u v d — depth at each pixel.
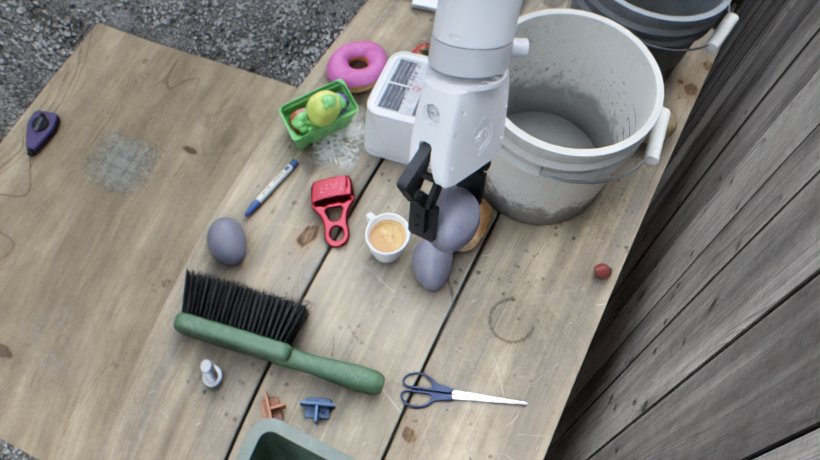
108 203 1.623
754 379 0.616
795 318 0.587
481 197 0.805
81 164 1.601
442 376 1.099
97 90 1.646
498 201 1.148
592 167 1.022
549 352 1.163
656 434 0.846
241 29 1.858
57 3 1.647
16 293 1.479
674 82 1.349
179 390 0.951
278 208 1.054
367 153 1.122
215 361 0.980
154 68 1.726
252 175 1.047
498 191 1.121
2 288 1.465
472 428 1.099
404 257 1.113
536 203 1.122
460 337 1.120
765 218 0.794
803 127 0.808
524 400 1.134
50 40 1.616
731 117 1.329
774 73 1.124
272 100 1.855
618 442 1.028
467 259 1.147
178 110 1.741
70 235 1.564
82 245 1.576
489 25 0.606
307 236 1.064
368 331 1.072
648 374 1.025
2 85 1.551
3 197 1.500
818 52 0.906
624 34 1.047
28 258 1.505
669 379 0.899
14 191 1.514
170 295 0.968
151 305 1.639
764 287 0.696
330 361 1.007
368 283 1.086
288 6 1.921
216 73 1.801
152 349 0.944
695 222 1.184
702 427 0.694
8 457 1.409
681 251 1.190
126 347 1.595
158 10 1.761
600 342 1.662
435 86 0.643
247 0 1.879
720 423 0.650
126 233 1.635
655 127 1.096
